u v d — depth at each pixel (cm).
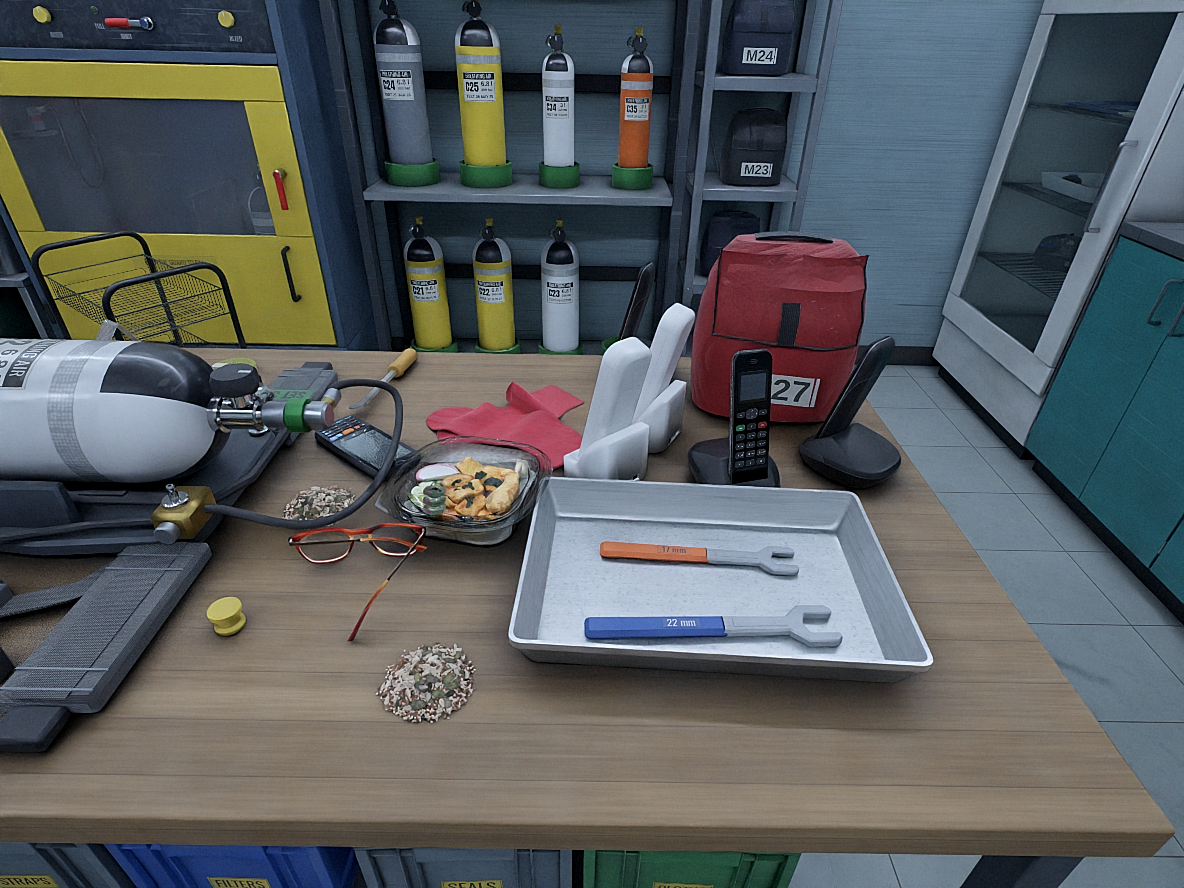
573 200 236.2
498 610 64.7
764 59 221.0
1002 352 250.4
